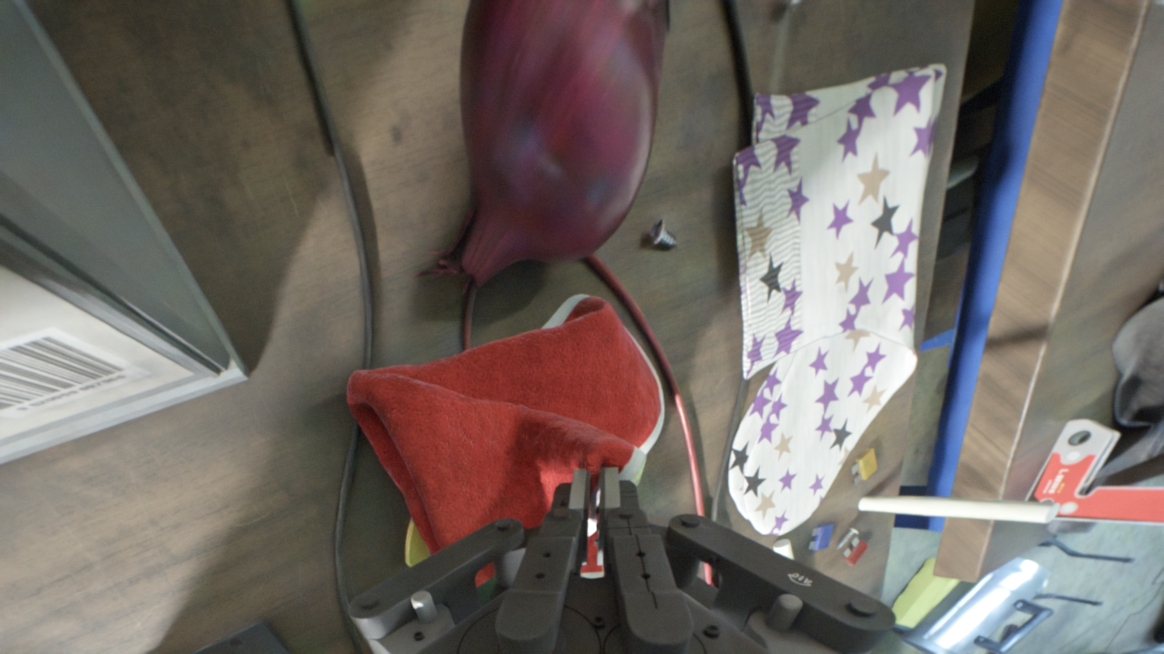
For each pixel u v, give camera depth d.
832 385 0.240
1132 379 0.349
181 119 0.122
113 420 0.140
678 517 0.110
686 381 0.212
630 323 0.191
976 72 0.890
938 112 0.199
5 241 0.062
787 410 0.237
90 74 0.114
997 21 0.694
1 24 0.085
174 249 0.128
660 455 0.225
